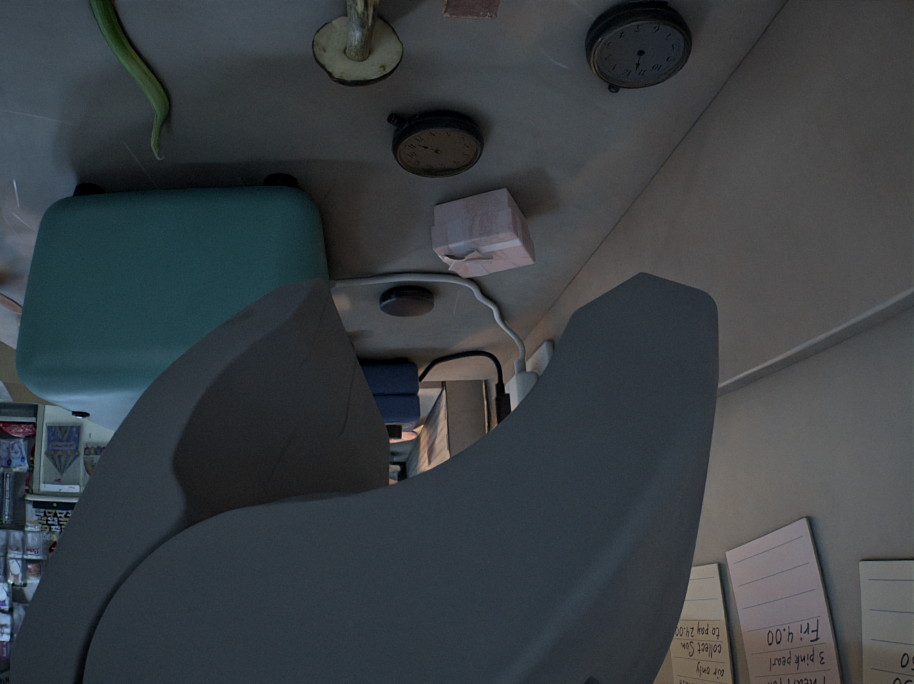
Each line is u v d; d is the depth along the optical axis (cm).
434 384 96.7
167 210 28.5
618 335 9.3
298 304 12.6
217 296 27.6
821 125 19.9
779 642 24.9
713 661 30.6
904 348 18.7
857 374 21.3
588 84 26.5
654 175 34.6
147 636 6.0
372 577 6.3
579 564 5.9
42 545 441.3
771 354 24.2
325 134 29.0
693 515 8.5
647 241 35.9
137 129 26.3
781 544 25.6
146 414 9.6
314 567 6.5
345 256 42.8
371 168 32.4
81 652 5.9
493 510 6.7
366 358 68.4
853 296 19.1
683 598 11.3
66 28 19.1
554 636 5.4
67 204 27.9
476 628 5.6
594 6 21.7
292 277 28.7
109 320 26.3
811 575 23.2
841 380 22.3
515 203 36.8
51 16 18.2
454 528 6.6
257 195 29.7
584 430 7.4
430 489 7.1
